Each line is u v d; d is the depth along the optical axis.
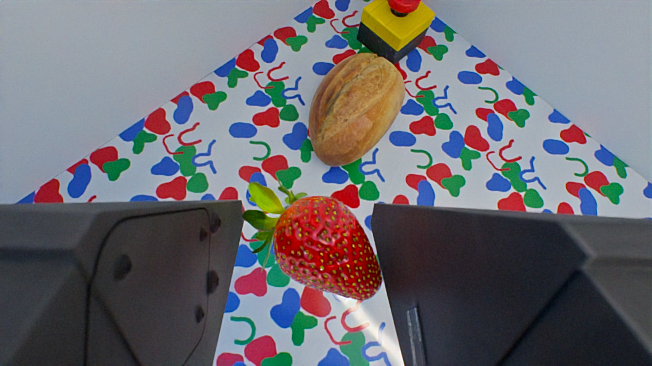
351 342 0.339
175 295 0.057
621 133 0.408
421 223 0.078
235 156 0.402
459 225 0.060
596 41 0.366
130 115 0.394
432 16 0.426
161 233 0.051
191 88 0.431
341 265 0.104
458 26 0.479
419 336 0.076
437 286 0.068
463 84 0.457
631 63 0.355
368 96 0.348
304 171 0.400
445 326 0.064
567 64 0.403
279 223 0.115
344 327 0.344
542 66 0.427
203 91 0.430
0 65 0.261
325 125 0.362
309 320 0.344
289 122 0.422
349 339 0.340
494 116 0.442
